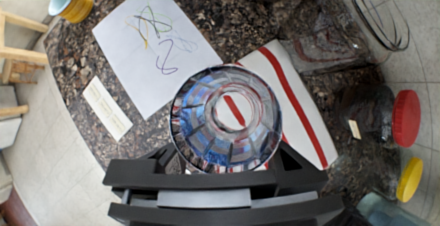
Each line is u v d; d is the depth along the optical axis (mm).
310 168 92
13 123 1019
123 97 295
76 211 1339
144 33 278
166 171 94
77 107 298
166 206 68
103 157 313
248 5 269
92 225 1357
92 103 293
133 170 81
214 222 58
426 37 77
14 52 572
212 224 58
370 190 324
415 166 135
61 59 282
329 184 318
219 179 72
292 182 88
